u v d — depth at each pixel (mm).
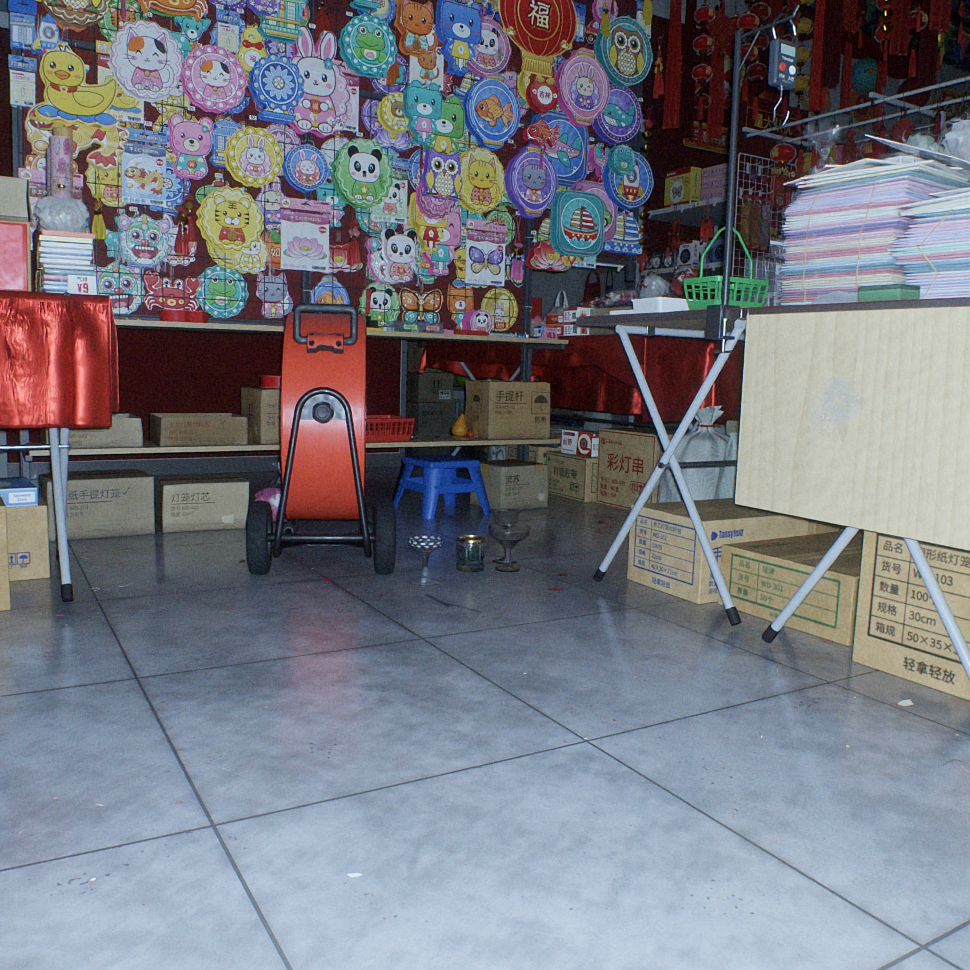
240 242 3154
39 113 2728
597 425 6514
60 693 1550
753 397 1831
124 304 3124
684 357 3429
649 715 1538
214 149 3122
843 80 4971
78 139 2844
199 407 4585
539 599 2298
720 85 5308
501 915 957
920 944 915
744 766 1343
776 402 1779
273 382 3186
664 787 1269
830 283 1920
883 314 1557
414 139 3424
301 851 1073
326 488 2537
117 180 3057
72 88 2769
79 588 2263
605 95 3853
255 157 3140
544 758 1356
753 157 5114
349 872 1032
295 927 924
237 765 1299
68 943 880
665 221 5903
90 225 3037
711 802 1226
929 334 1482
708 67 5179
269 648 1840
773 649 1926
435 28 3401
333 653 1822
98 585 2300
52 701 1512
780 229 5297
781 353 1762
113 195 3057
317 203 3352
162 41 2931
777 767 1341
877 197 1800
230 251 3182
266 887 995
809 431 1711
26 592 2206
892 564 1763
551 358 3846
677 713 1550
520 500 3729
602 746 1405
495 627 2039
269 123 3298
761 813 1197
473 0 3608
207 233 3088
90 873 1006
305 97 3199
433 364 4815
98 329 2005
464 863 1059
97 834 1091
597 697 1618
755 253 5217
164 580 2376
